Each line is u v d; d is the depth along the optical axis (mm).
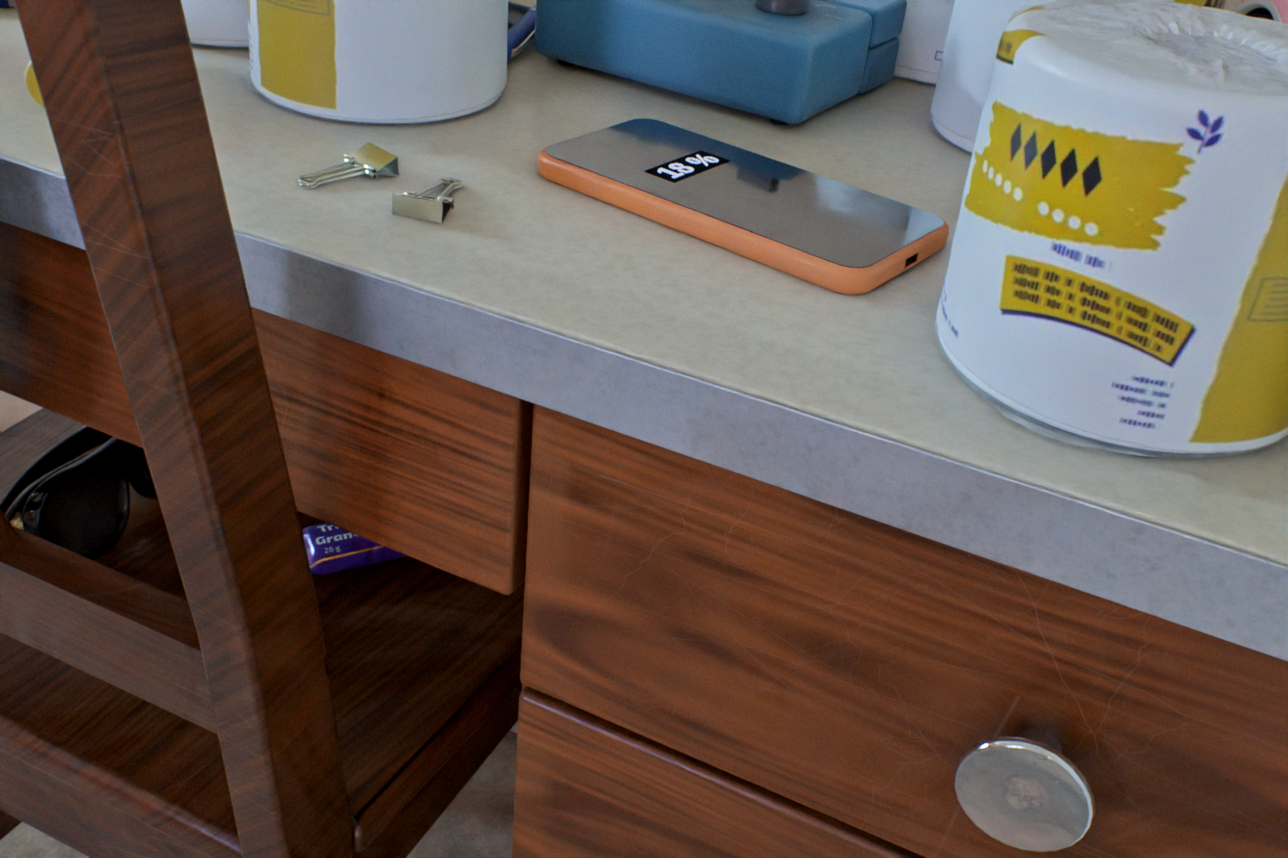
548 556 457
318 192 473
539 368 405
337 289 429
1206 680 361
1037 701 390
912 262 457
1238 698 359
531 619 476
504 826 1160
